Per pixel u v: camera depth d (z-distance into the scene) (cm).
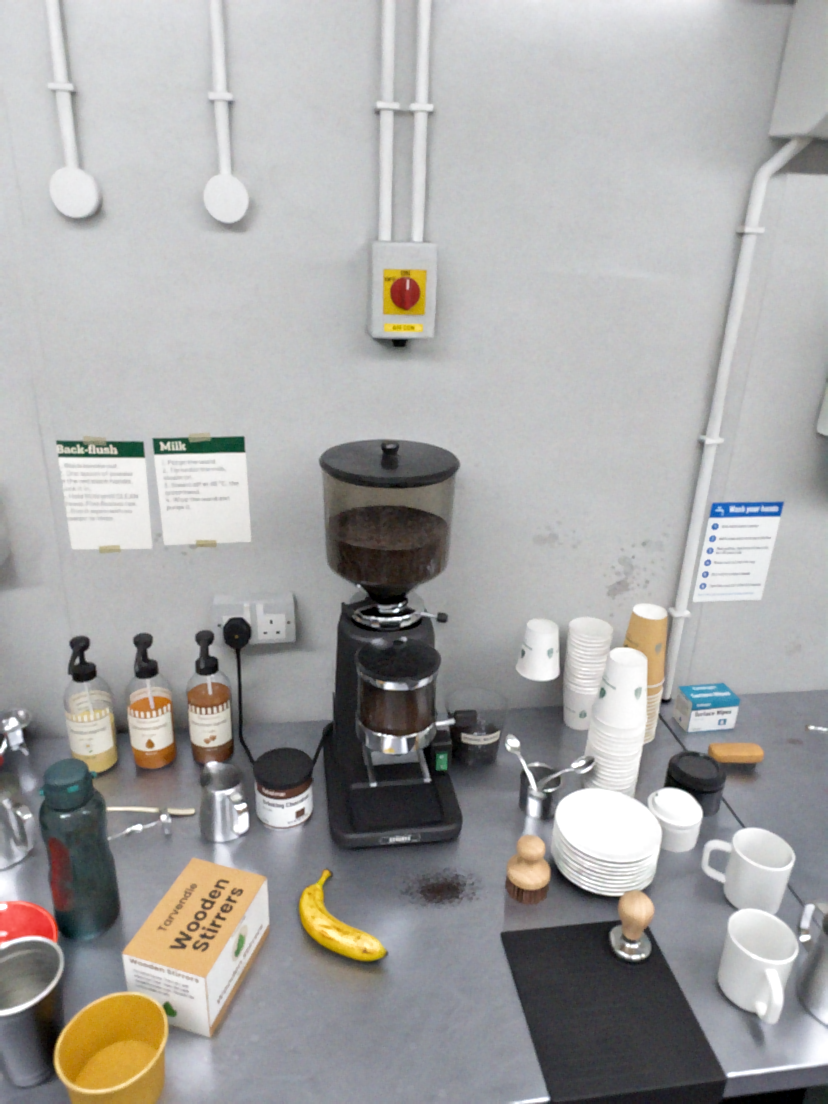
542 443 143.1
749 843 120.2
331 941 106.5
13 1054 87.1
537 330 135.0
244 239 122.8
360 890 118.2
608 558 154.3
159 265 122.5
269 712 156.4
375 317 123.6
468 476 143.4
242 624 140.9
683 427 146.0
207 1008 94.8
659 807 127.5
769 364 143.7
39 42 109.6
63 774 100.5
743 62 123.7
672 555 156.2
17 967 92.4
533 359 136.9
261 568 144.4
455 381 136.3
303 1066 94.0
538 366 137.5
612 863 115.3
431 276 122.5
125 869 120.6
